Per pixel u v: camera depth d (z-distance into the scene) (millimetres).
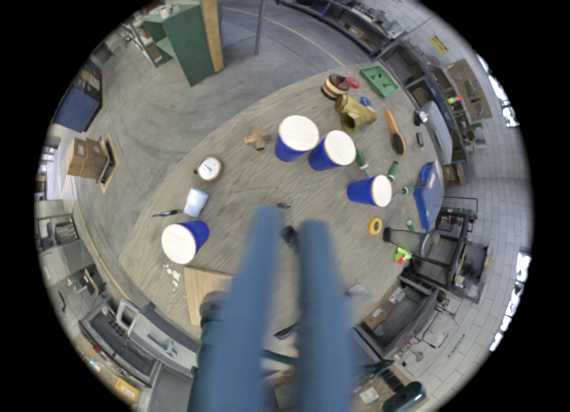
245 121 360
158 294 337
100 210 748
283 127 257
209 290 362
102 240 771
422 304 915
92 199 678
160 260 337
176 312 355
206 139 342
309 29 1034
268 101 366
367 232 479
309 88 386
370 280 512
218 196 366
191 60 589
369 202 347
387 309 1514
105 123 591
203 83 931
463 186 1492
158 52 486
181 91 886
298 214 416
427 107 541
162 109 867
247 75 1019
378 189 318
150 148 899
